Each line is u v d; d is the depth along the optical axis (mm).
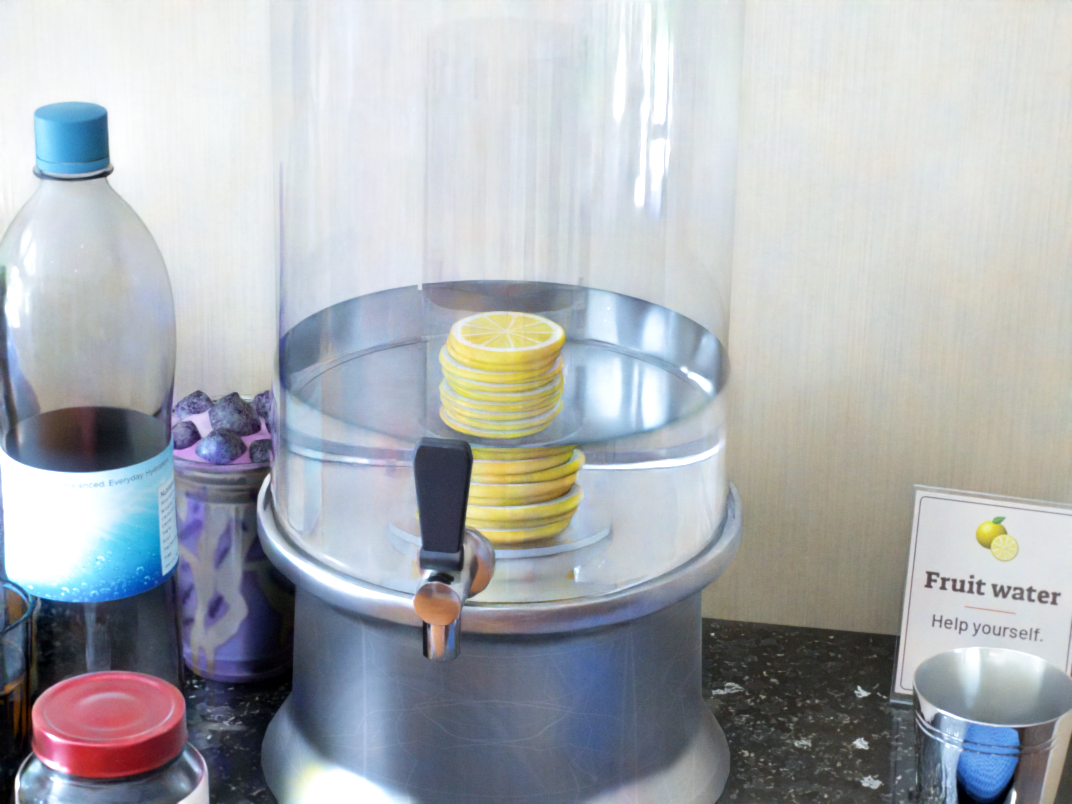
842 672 1421
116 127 1447
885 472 1449
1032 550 1363
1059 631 1365
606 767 1233
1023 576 1366
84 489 1218
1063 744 1210
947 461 1441
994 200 1381
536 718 1210
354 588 1185
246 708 1371
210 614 1376
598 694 1217
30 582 1244
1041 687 1251
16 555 1247
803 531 1471
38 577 1240
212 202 1455
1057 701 1243
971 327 1410
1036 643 1369
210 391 1499
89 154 1185
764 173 1396
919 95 1367
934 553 1377
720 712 1377
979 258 1394
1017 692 1260
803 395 1440
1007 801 1207
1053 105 1357
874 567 1472
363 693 1227
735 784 1310
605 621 1182
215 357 1490
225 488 1338
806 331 1426
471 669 1200
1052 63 1349
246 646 1384
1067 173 1369
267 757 1307
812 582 1482
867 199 1392
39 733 1101
